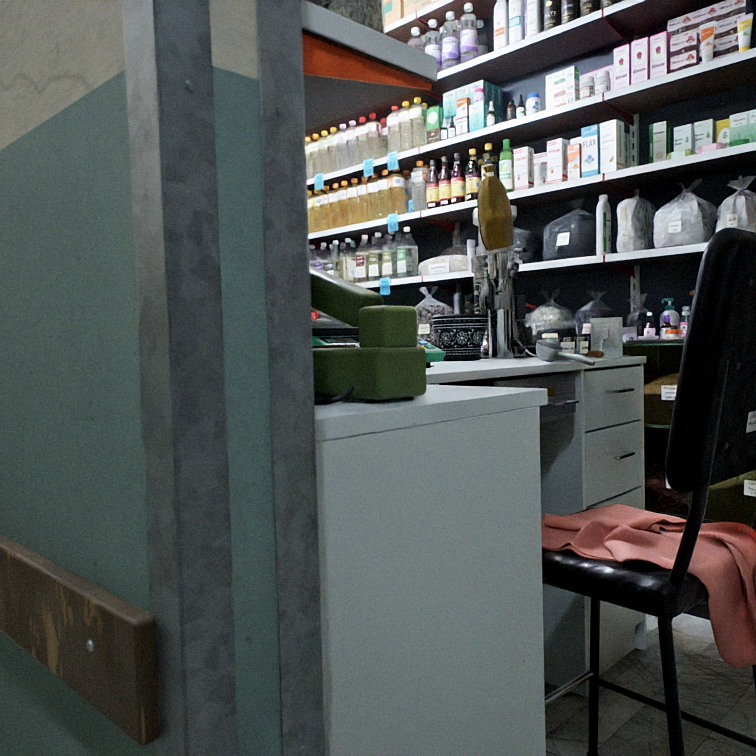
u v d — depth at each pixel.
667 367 2.900
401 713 0.708
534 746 0.894
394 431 0.694
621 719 1.830
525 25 2.986
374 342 0.754
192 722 0.475
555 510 1.937
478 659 0.803
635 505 2.114
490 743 0.823
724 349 1.041
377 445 0.677
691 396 1.049
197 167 0.471
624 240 2.734
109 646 0.513
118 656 0.503
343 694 0.649
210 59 0.477
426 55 0.800
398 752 0.706
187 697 0.472
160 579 0.483
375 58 0.744
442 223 3.555
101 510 0.554
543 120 2.963
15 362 0.676
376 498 0.677
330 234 3.916
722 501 2.391
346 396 0.759
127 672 0.494
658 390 2.570
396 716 0.703
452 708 0.769
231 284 0.495
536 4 2.945
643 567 1.186
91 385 0.554
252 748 0.515
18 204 0.646
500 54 3.060
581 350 2.065
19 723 0.724
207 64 0.475
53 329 0.603
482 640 0.809
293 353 0.533
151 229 0.465
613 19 2.751
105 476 0.545
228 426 0.495
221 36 0.487
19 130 0.633
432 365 1.774
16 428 0.684
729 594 1.224
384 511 0.686
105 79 0.506
